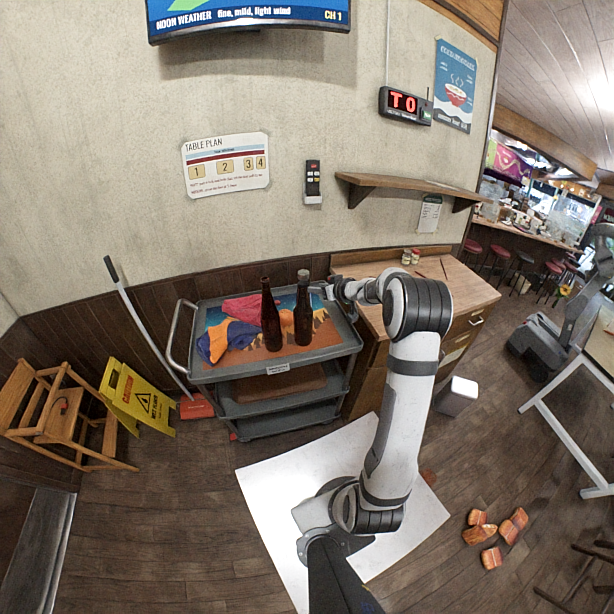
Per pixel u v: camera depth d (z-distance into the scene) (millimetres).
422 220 998
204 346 668
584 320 1778
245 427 1032
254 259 899
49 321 673
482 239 2354
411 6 321
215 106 496
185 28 236
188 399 1230
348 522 196
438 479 856
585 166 1448
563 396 1032
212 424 1179
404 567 497
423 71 516
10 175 287
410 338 198
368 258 1036
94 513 531
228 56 391
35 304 591
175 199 650
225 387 908
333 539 228
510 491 657
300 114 589
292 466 496
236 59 405
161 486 795
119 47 248
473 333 997
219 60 392
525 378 1283
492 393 1248
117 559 396
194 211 702
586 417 807
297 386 925
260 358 682
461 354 1131
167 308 904
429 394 194
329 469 488
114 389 833
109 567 352
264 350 709
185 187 637
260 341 739
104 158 450
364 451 526
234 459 1015
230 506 787
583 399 936
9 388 391
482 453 912
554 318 1868
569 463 622
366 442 548
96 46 215
